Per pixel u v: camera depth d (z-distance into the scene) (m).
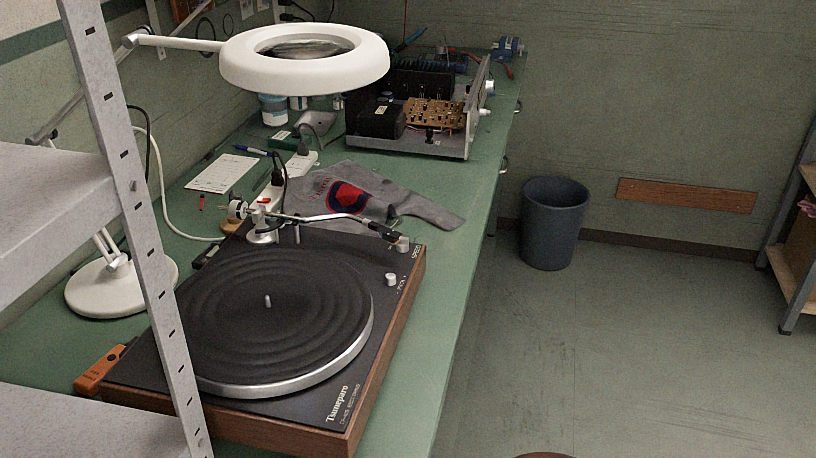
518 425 1.786
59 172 0.515
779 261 2.264
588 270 2.405
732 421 1.812
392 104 1.567
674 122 2.236
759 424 1.806
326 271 0.957
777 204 2.310
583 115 2.298
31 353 0.955
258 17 1.705
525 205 2.313
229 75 0.720
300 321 0.861
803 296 2.024
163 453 0.690
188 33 1.392
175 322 0.632
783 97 2.110
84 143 1.124
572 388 1.905
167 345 0.624
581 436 1.758
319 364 0.794
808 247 2.109
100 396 0.885
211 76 1.509
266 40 0.798
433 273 1.129
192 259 1.158
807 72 2.053
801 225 2.192
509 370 1.963
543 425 1.788
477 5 2.178
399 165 1.481
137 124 1.261
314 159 1.476
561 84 2.256
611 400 1.868
